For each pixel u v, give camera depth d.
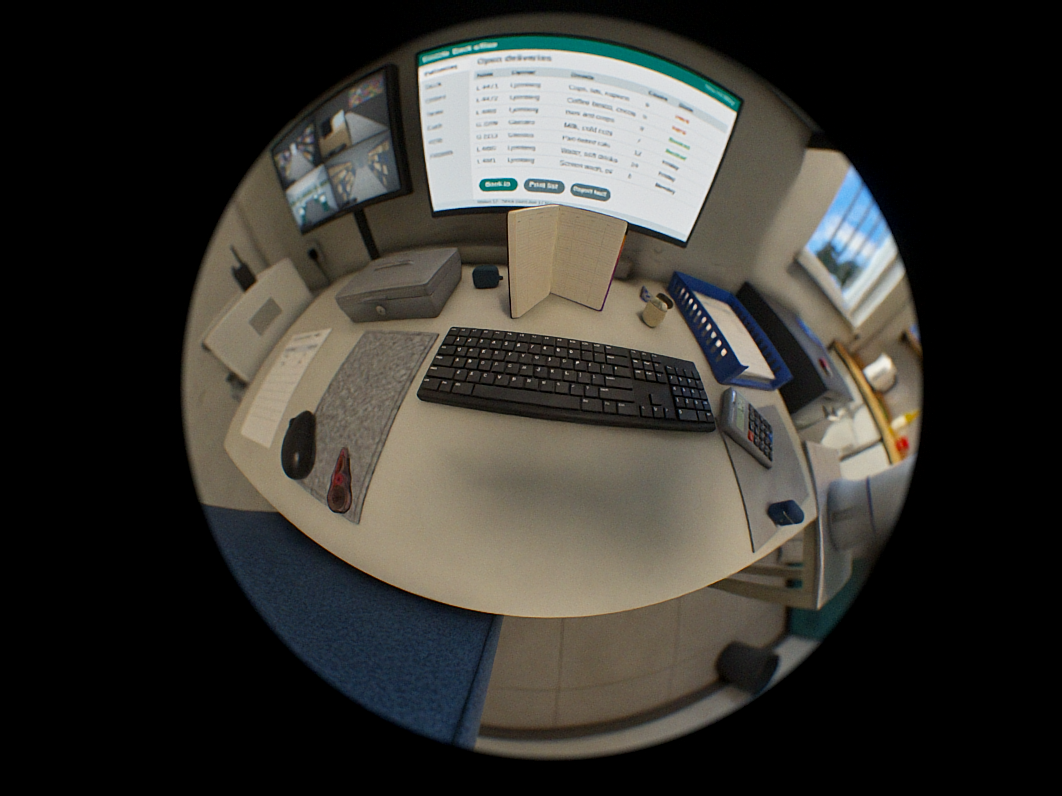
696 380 0.277
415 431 0.212
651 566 0.153
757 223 0.283
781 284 0.397
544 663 0.375
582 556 0.160
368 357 0.259
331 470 0.157
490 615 0.131
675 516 0.185
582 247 0.289
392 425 0.211
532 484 0.198
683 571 0.147
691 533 0.172
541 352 0.278
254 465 0.107
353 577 0.100
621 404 0.238
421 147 0.164
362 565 0.113
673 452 0.231
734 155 0.171
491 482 0.194
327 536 0.115
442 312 0.336
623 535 0.174
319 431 0.178
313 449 0.162
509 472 0.203
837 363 0.463
